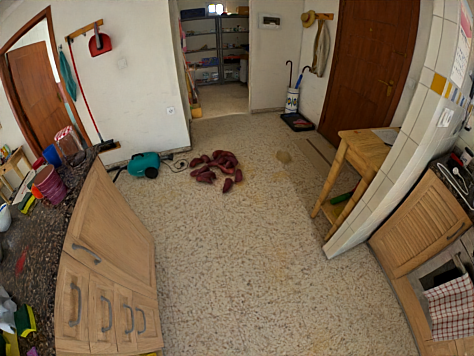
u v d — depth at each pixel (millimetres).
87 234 476
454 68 205
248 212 1478
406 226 780
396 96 1074
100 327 339
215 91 3692
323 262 1139
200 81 3950
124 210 828
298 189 1648
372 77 1264
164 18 1058
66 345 165
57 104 1656
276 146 2140
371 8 871
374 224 924
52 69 1494
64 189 413
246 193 1625
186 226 1382
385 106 1235
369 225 875
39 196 380
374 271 1024
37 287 194
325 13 1424
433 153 547
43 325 135
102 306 405
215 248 1252
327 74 1874
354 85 1527
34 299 168
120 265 643
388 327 686
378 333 680
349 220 890
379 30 938
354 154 848
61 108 1764
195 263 1165
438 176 520
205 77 4128
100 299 413
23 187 436
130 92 1422
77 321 240
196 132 2407
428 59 273
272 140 2234
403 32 725
